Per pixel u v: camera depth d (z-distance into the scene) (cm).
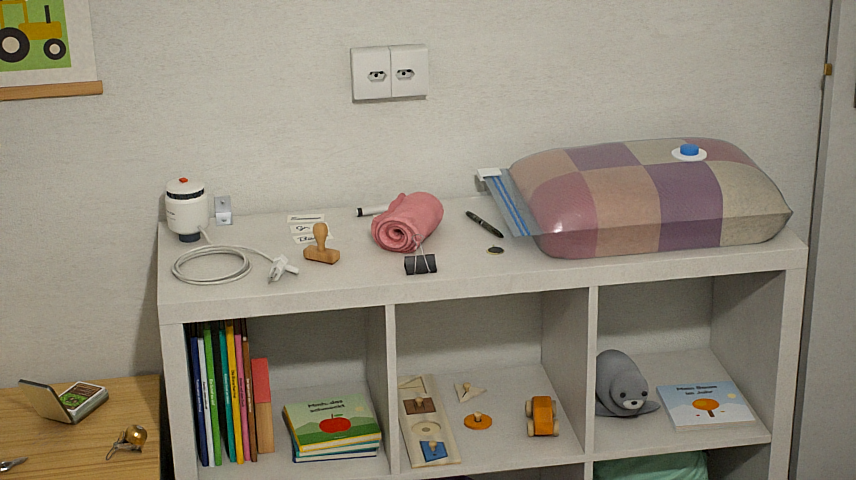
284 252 261.0
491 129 279.7
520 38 273.4
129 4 259.5
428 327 294.3
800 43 282.8
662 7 275.5
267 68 268.0
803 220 298.3
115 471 255.4
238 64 266.9
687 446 271.4
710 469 310.6
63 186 270.7
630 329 301.9
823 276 287.7
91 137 267.9
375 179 280.0
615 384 271.6
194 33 263.4
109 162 270.3
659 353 302.6
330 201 280.3
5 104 263.0
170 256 260.4
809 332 292.7
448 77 274.2
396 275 251.6
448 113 277.0
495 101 277.6
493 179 273.3
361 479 263.0
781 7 279.2
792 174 293.7
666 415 280.4
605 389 278.1
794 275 260.3
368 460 268.2
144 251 278.3
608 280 254.8
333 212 277.0
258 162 274.9
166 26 262.1
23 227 272.6
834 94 272.6
